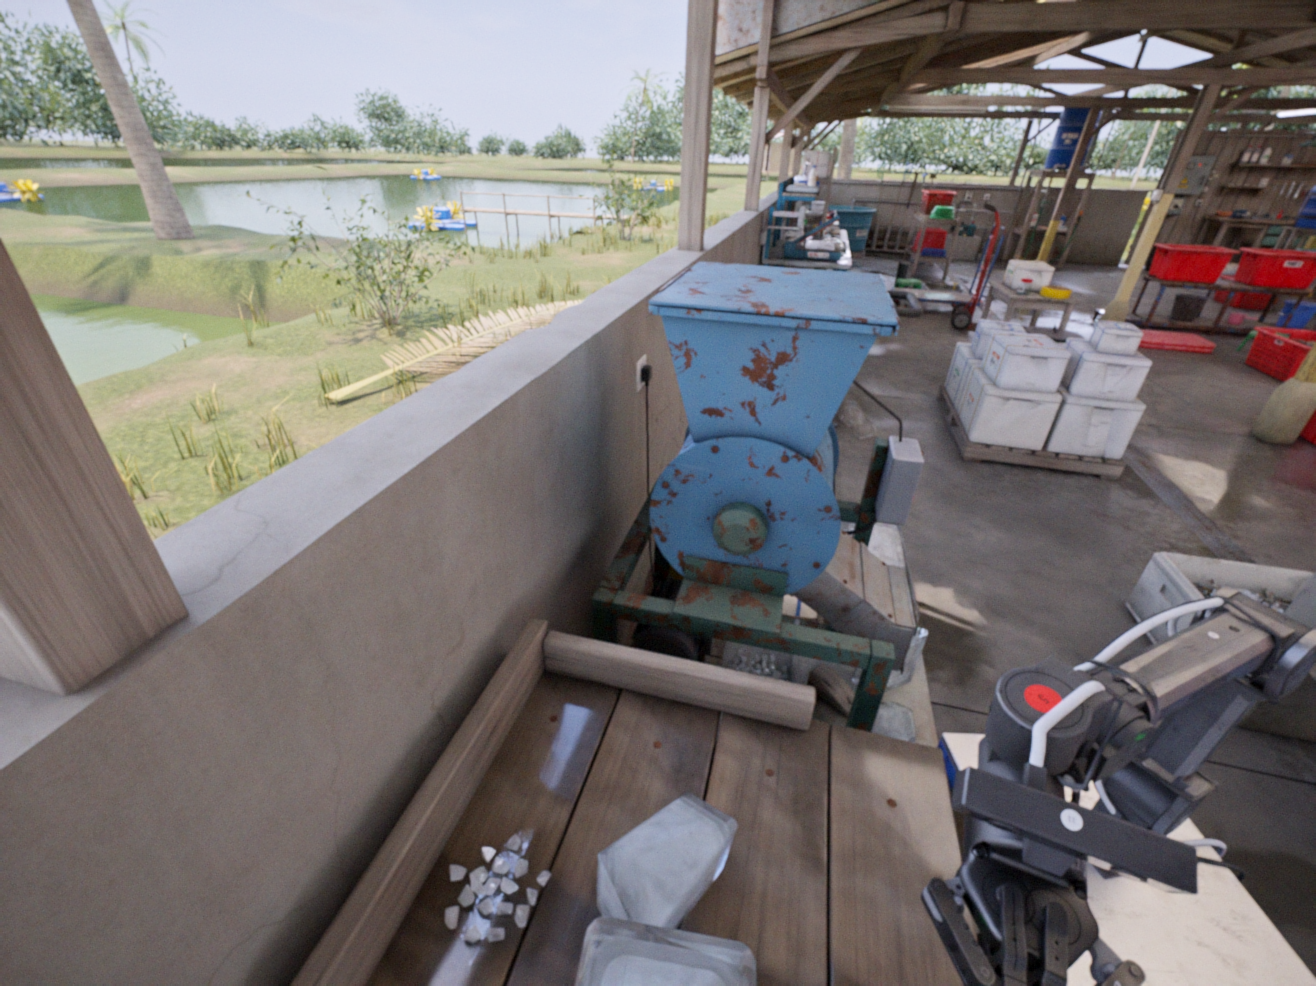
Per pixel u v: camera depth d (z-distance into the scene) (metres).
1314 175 9.212
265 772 0.547
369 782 0.705
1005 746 0.441
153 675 0.432
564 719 0.914
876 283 1.081
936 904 0.398
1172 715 0.703
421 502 0.720
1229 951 0.715
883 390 4.502
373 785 0.714
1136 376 3.101
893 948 0.662
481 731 0.793
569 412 1.146
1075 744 0.415
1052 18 3.180
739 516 1.045
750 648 1.586
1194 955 0.710
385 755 0.728
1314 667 1.663
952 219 8.538
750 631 1.071
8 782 0.357
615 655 0.938
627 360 1.477
